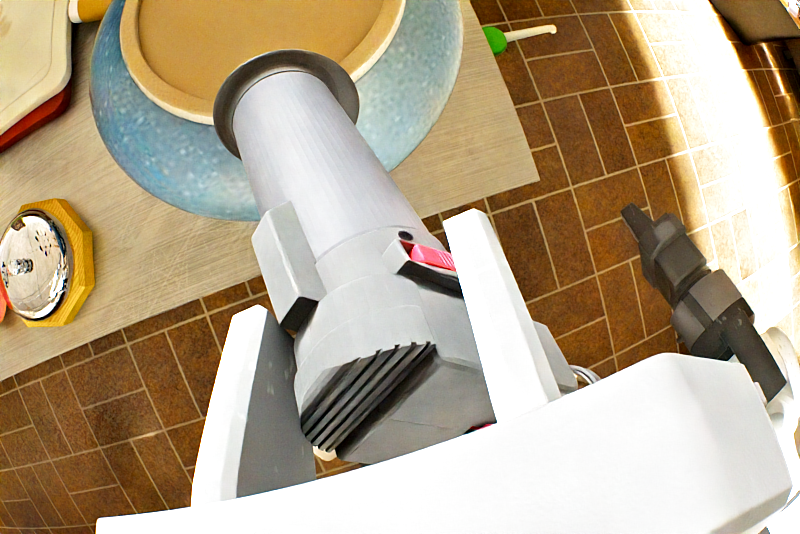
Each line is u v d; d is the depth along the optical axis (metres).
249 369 0.101
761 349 0.357
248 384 0.098
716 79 1.466
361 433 0.104
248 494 0.080
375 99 0.271
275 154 0.145
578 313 1.440
